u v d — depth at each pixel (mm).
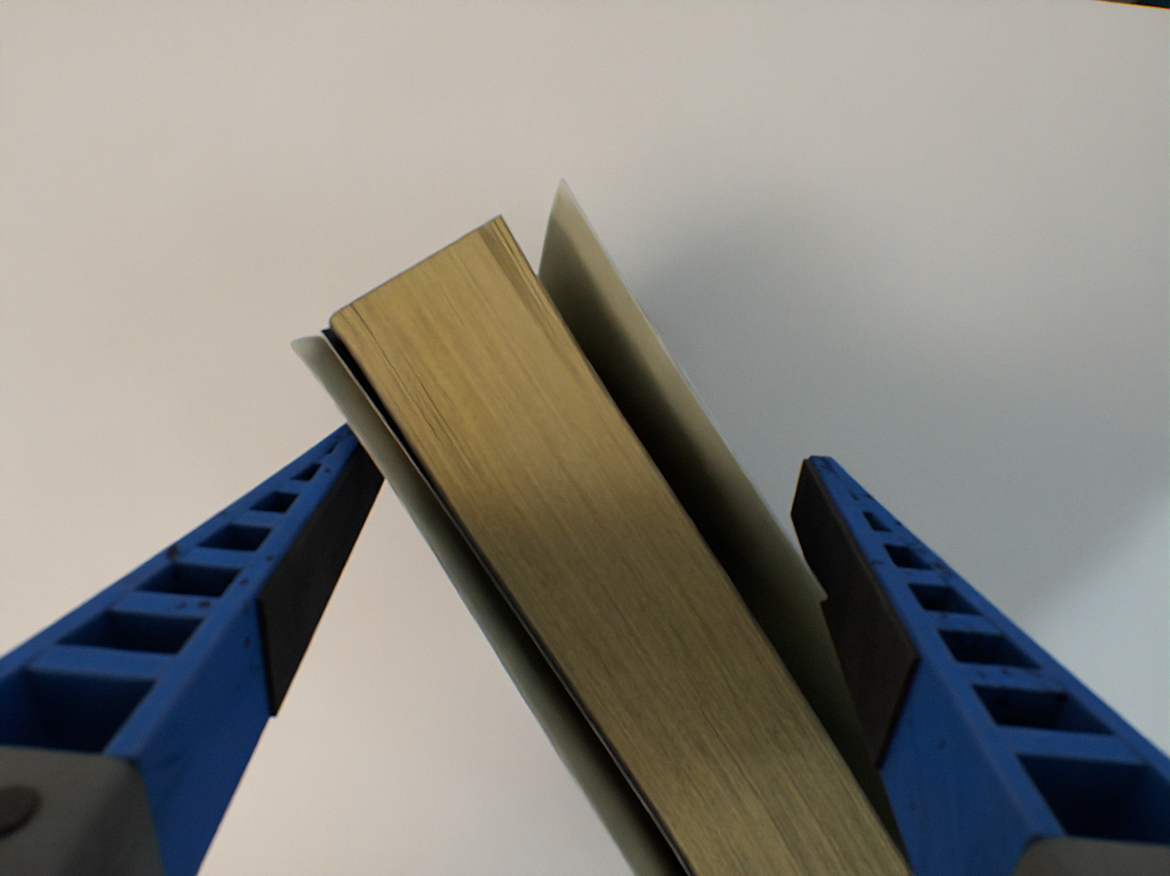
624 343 137
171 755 72
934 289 235
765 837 117
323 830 222
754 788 118
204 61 232
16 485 224
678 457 146
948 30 239
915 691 90
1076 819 79
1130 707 230
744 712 118
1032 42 239
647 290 232
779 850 117
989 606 98
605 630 118
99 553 224
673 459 150
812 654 140
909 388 233
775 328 233
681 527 119
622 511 119
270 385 228
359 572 226
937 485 232
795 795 117
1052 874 64
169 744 72
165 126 230
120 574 224
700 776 117
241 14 233
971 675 86
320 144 231
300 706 223
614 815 120
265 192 230
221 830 221
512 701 225
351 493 121
